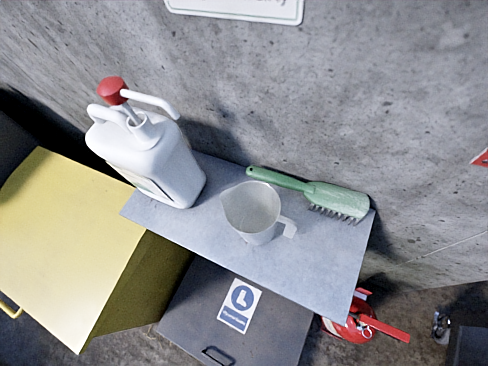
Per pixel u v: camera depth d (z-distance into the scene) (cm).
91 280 79.1
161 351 116.4
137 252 81.5
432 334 97.9
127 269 79.7
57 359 122.2
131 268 81.4
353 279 50.2
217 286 114.3
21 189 100.3
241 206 62.0
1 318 136.9
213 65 40.3
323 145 45.3
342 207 51.6
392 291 111.2
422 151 36.4
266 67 35.9
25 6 49.5
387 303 110.6
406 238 61.9
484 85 25.5
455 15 21.9
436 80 27.2
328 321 91.2
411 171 40.9
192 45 38.6
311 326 111.2
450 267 64.8
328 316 47.9
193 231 60.9
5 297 142.5
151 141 43.5
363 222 55.2
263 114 45.3
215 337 104.7
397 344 103.2
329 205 52.4
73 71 64.8
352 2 24.5
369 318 69.5
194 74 44.3
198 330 107.0
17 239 91.8
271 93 39.9
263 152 57.0
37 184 99.3
